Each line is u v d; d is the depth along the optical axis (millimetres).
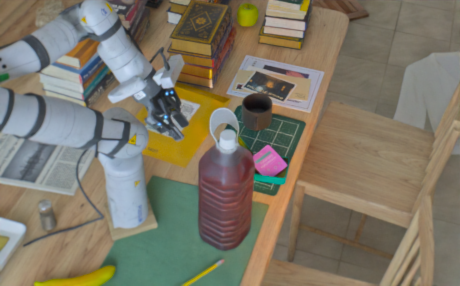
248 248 1665
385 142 2409
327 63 2273
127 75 1430
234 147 1517
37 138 1289
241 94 2116
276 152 1929
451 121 2228
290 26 2288
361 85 3349
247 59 2258
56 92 2007
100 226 1694
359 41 3641
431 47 3637
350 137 2418
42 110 1266
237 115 2041
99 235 1672
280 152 1930
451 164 2958
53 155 1863
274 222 1736
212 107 2041
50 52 1291
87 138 1384
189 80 2141
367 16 3821
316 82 2184
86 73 1946
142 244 1656
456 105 2269
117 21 1407
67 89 1979
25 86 2091
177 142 1905
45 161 1844
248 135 1976
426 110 3230
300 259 2524
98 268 1599
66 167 1832
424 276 1494
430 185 2056
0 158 1843
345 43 3619
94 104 2045
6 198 1745
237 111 2055
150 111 1457
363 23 3779
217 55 2086
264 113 1960
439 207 2762
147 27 2357
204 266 1618
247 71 2203
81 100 1990
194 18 2138
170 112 1540
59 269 1590
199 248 1658
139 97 1454
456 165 2955
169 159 1882
